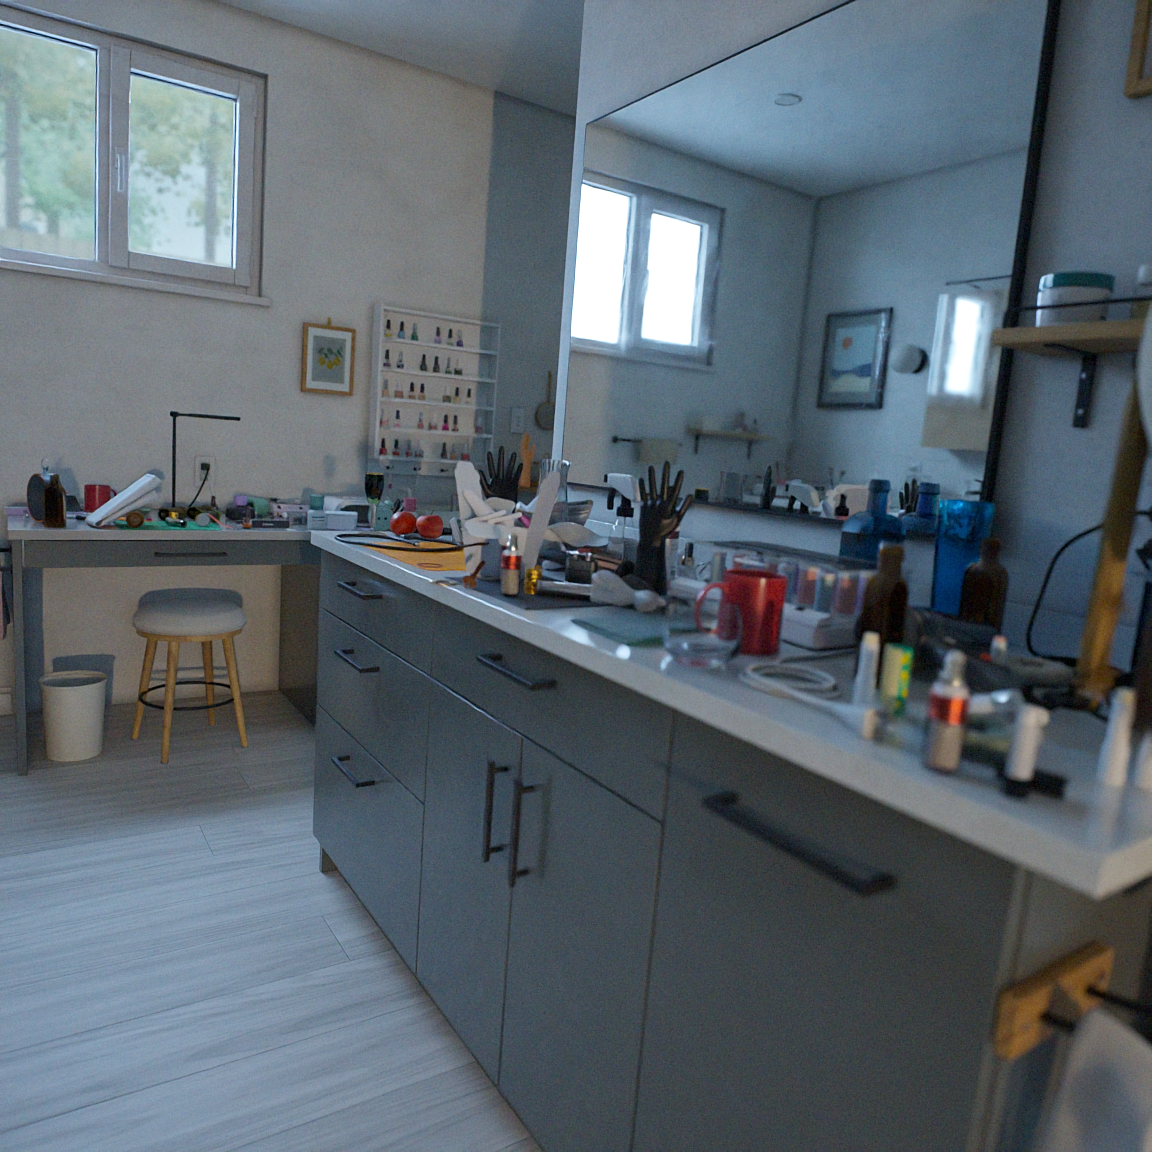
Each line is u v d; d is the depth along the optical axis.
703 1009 0.926
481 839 1.355
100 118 2.948
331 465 3.554
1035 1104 0.718
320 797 2.055
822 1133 0.790
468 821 1.392
